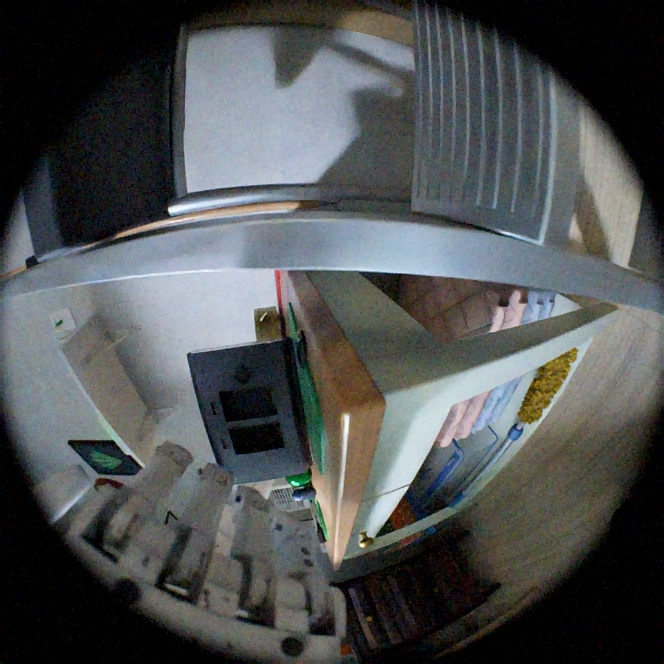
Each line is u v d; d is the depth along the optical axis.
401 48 0.362
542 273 0.081
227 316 0.645
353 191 0.297
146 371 0.643
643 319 0.256
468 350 0.197
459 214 0.093
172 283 0.550
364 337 0.221
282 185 0.257
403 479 0.274
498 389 0.460
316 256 0.088
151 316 0.571
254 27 0.266
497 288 0.344
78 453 0.679
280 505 0.769
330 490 0.199
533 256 0.078
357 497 0.171
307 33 0.306
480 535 0.782
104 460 0.749
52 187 0.053
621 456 0.283
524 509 0.579
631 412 0.279
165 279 0.538
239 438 0.282
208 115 0.374
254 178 0.489
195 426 0.813
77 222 0.075
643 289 0.072
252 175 0.483
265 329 0.460
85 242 0.086
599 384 0.380
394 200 0.336
